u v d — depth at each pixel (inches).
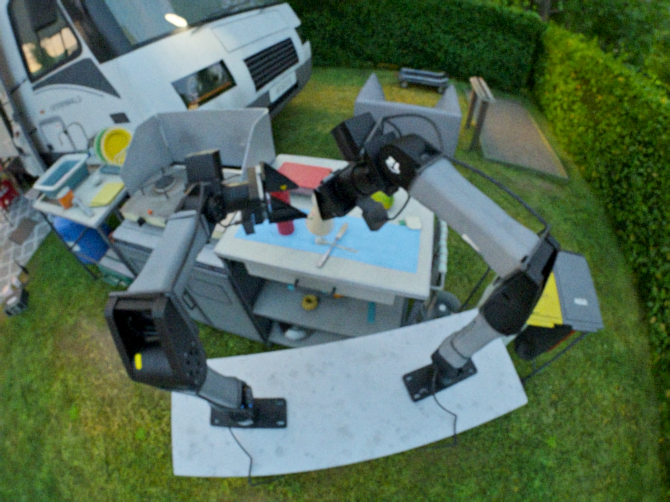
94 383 47.64
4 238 80.42
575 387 46.00
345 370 26.03
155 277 11.80
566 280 34.79
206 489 36.96
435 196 13.80
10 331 51.71
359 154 16.59
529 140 114.81
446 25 134.48
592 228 76.69
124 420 43.42
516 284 11.54
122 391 47.30
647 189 53.89
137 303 10.47
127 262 44.51
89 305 60.50
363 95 70.67
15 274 66.58
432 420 22.47
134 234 40.29
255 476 39.69
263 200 21.74
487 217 12.50
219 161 19.44
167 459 39.73
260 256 32.04
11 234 81.55
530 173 95.81
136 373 10.71
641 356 45.82
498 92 158.74
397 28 145.81
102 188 43.53
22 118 60.47
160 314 10.08
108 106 51.88
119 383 48.74
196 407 23.13
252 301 45.72
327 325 42.60
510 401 22.75
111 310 10.01
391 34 149.88
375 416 23.05
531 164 100.70
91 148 51.70
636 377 42.98
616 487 27.34
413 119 67.76
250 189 20.16
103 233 40.43
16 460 27.38
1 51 36.85
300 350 27.40
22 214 91.21
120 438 40.64
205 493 36.39
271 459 20.44
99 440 39.07
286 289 46.83
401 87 152.44
